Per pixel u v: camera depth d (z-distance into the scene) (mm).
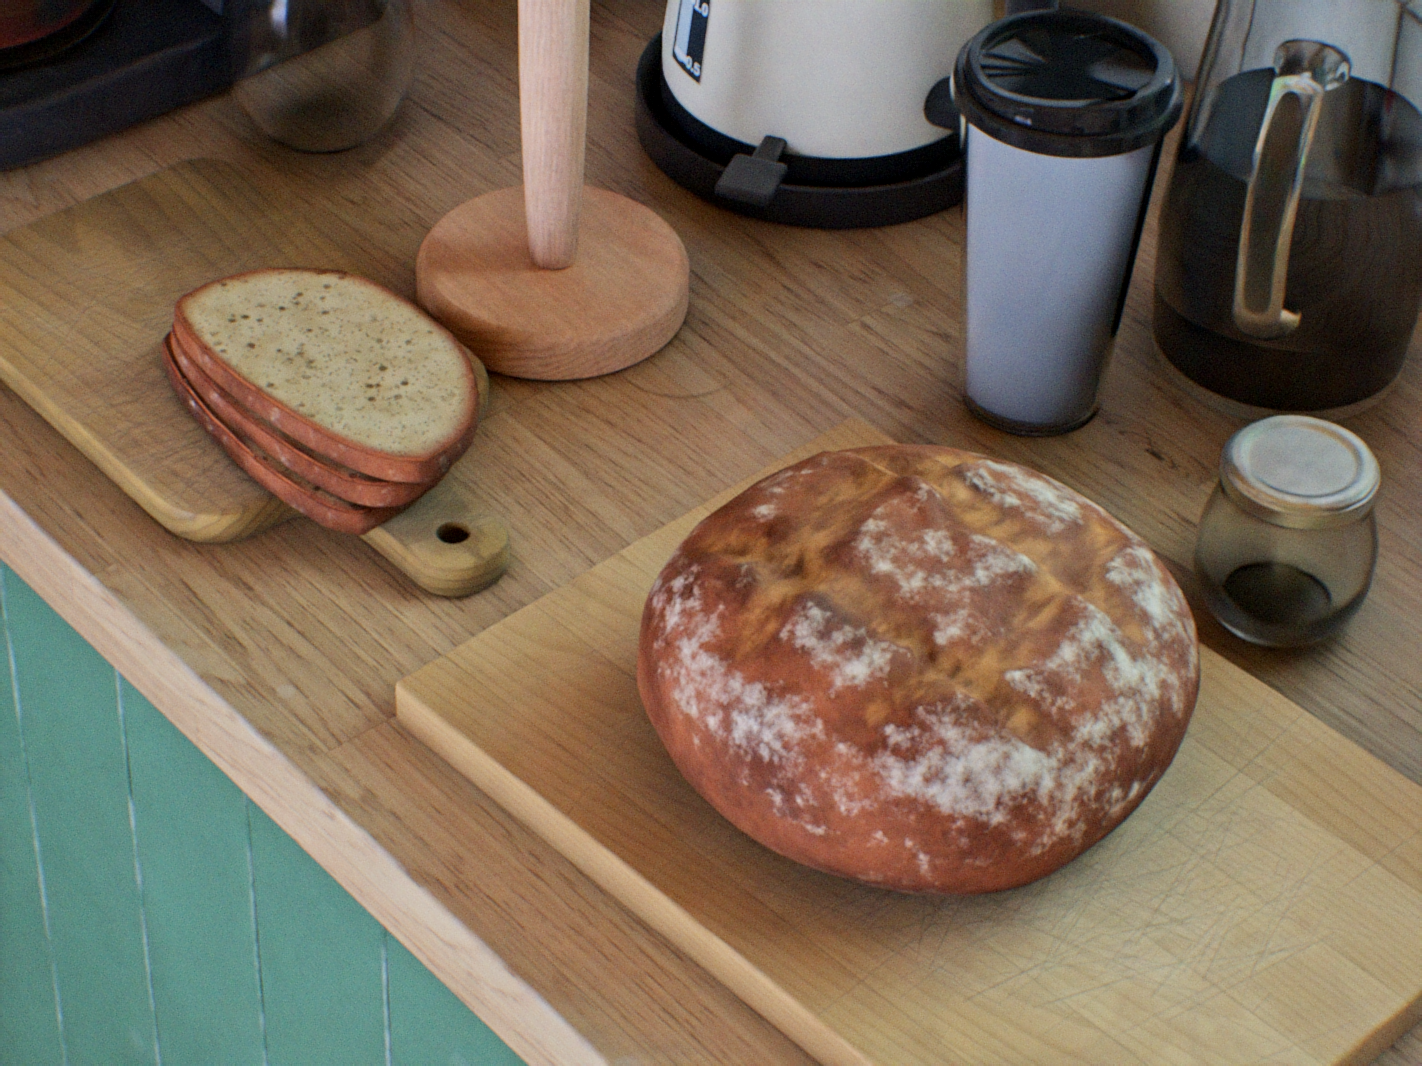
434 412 1362
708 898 1212
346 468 1355
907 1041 1164
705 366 1482
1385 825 1252
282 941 1469
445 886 1240
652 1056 1182
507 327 1457
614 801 1248
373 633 1343
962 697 1174
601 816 1242
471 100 1635
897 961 1192
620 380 1472
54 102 1560
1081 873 1228
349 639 1340
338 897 1402
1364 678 1342
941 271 1541
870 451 1286
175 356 1427
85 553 1374
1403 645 1358
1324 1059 1165
